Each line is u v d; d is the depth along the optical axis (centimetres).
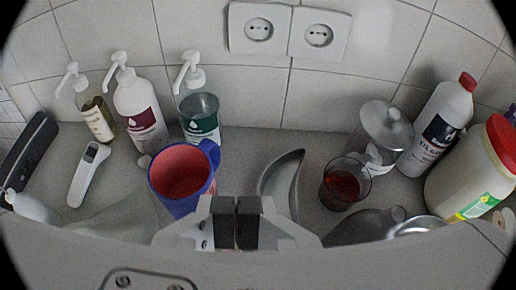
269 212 9.0
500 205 38.4
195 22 30.4
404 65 33.9
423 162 38.5
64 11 25.1
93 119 37.7
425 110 34.9
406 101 40.3
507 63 27.0
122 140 45.7
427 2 23.9
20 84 36.0
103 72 36.7
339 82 38.5
